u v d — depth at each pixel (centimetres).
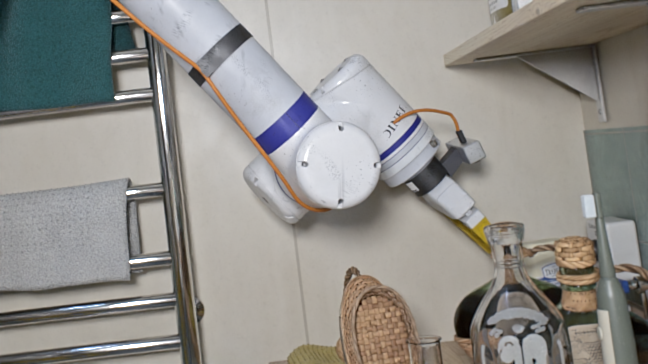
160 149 125.7
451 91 133.6
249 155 133.8
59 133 134.9
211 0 100.0
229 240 133.0
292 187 101.7
